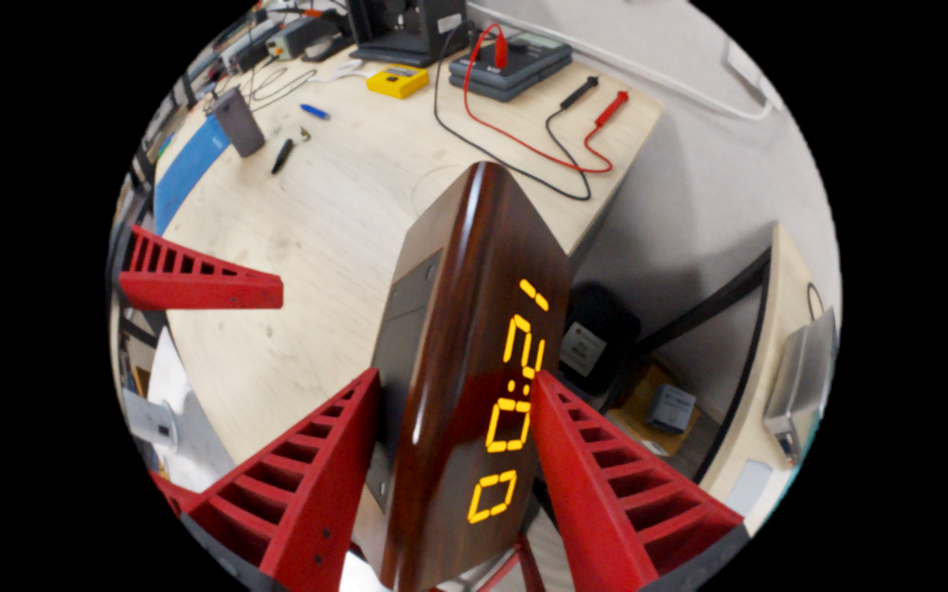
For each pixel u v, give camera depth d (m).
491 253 0.084
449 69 0.274
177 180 0.310
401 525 0.062
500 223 0.088
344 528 0.051
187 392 0.364
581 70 0.313
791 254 0.235
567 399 0.083
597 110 0.279
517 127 0.268
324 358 0.202
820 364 0.097
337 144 0.274
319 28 0.381
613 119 0.274
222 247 0.243
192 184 0.291
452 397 0.073
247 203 0.259
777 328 0.207
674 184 0.405
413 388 0.075
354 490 0.063
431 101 0.289
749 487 0.151
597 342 0.878
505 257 0.091
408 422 0.072
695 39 0.160
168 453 0.309
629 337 0.741
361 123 0.284
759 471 0.155
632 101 0.289
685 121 0.298
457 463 0.073
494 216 0.086
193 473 0.305
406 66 0.326
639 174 0.446
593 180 0.243
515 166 0.250
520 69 0.259
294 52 0.389
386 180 0.251
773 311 0.217
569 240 0.224
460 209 0.087
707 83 0.214
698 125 0.285
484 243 0.083
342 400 0.077
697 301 0.560
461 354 0.075
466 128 0.269
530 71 0.266
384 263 0.224
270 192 0.260
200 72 0.392
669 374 0.858
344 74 0.324
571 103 0.273
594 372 0.854
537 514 0.782
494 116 0.275
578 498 0.052
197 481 0.300
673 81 0.229
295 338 0.208
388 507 0.067
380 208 0.241
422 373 0.075
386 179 0.252
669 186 0.417
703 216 0.403
